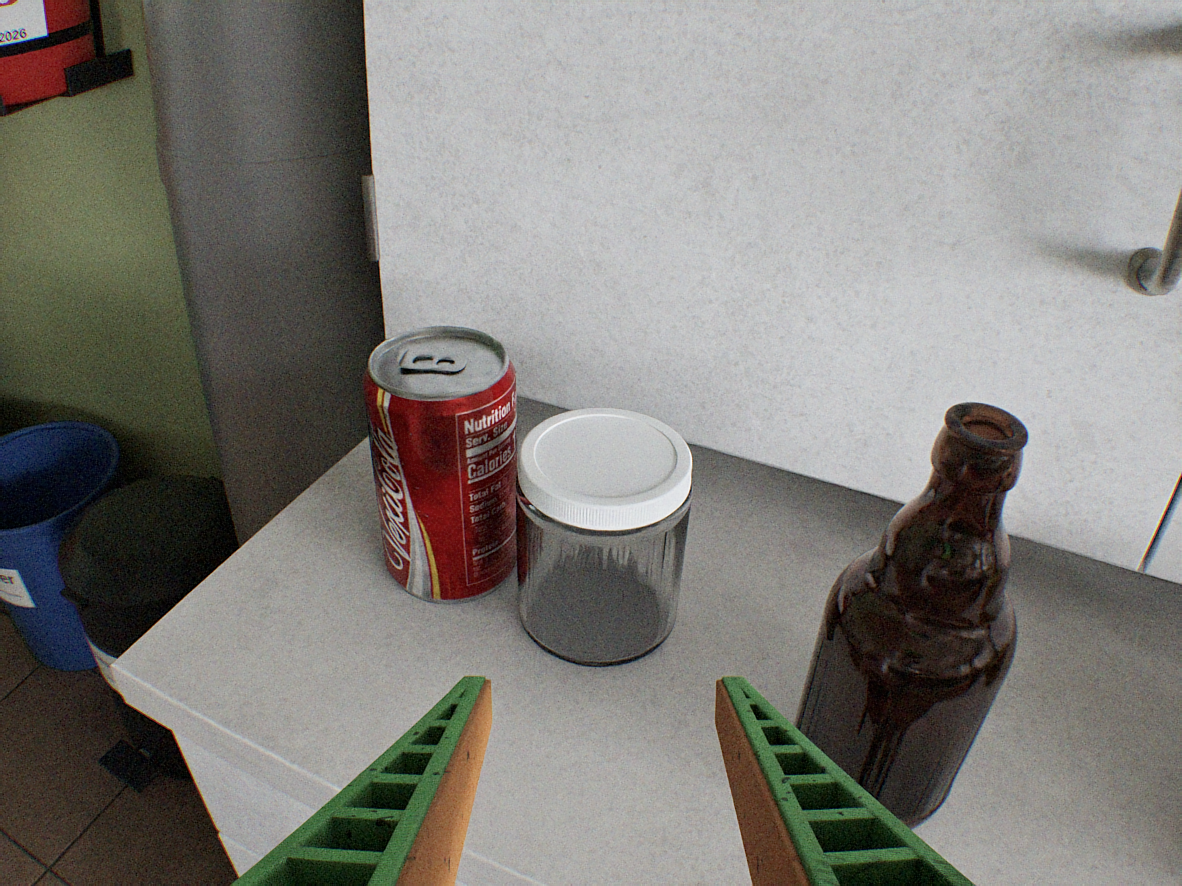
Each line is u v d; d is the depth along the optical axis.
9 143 1.165
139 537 1.051
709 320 0.446
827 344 0.427
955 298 0.389
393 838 0.098
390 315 0.530
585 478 0.377
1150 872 0.323
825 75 0.363
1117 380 0.373
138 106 1.021
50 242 1.233
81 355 1.339
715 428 0.477
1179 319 0.348
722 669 0.418
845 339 0.421
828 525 0.505
